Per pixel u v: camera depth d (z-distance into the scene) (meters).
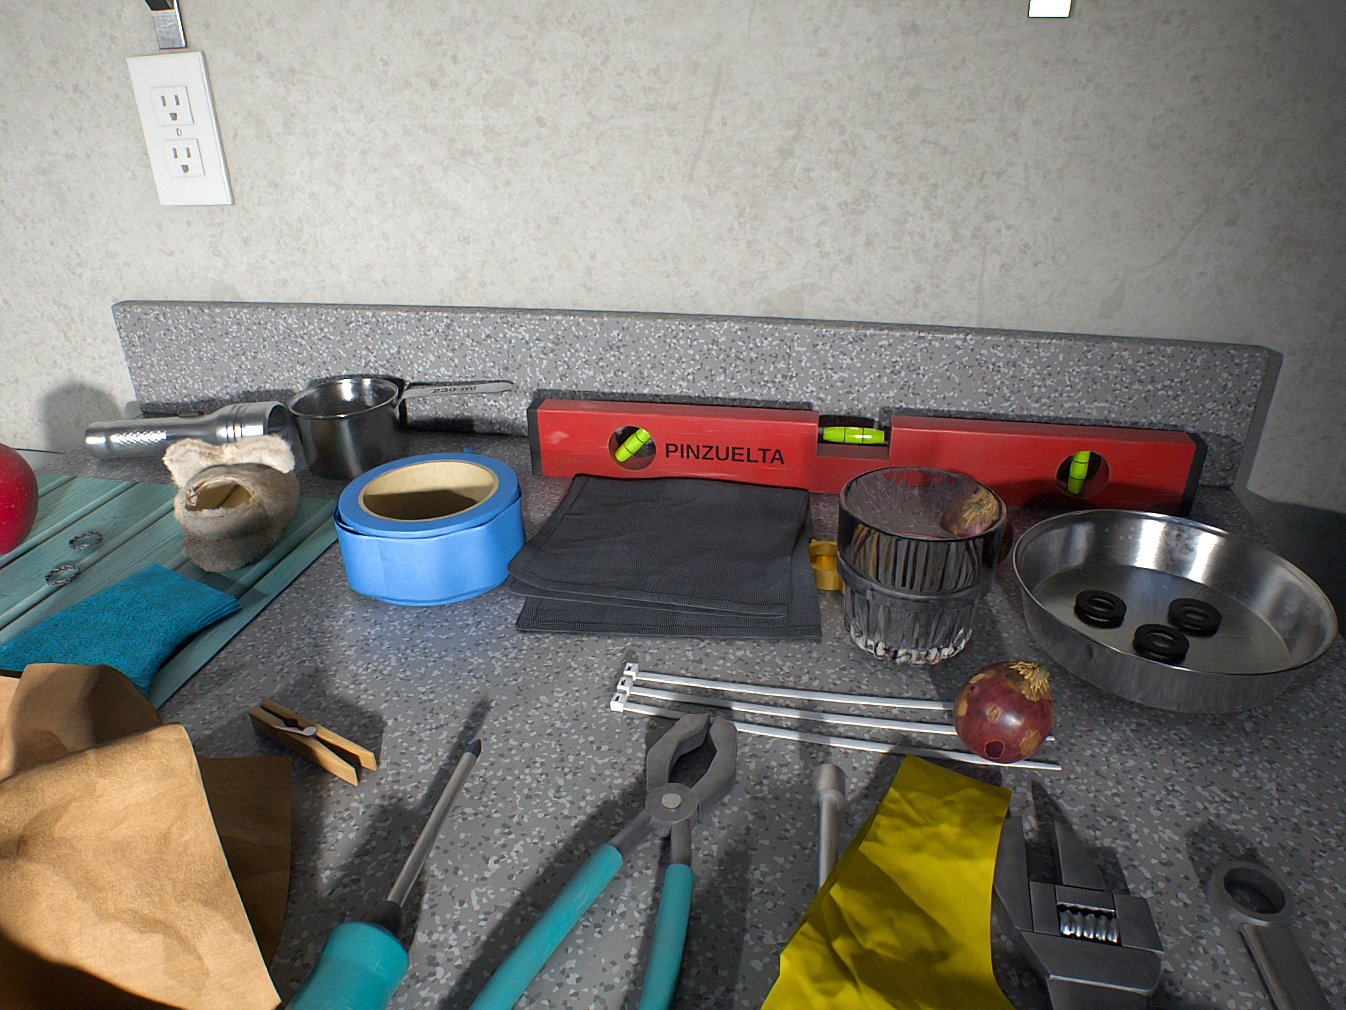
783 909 0.315
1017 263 0.588
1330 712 0.396
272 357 0.724
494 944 0.305
